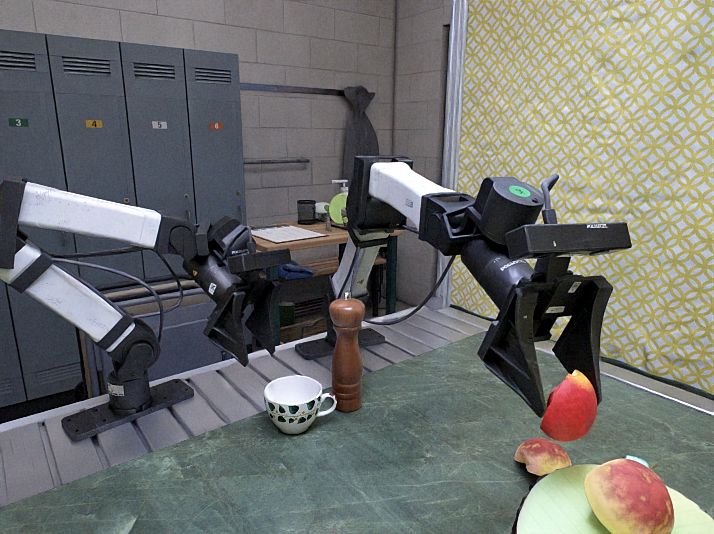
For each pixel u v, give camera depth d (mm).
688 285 894
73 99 2253
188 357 1704
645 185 926
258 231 1937
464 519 597
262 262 764
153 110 2462
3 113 2115
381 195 778
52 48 2167
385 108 3885
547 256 453
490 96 1166
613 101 952
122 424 792
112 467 686
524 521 434
